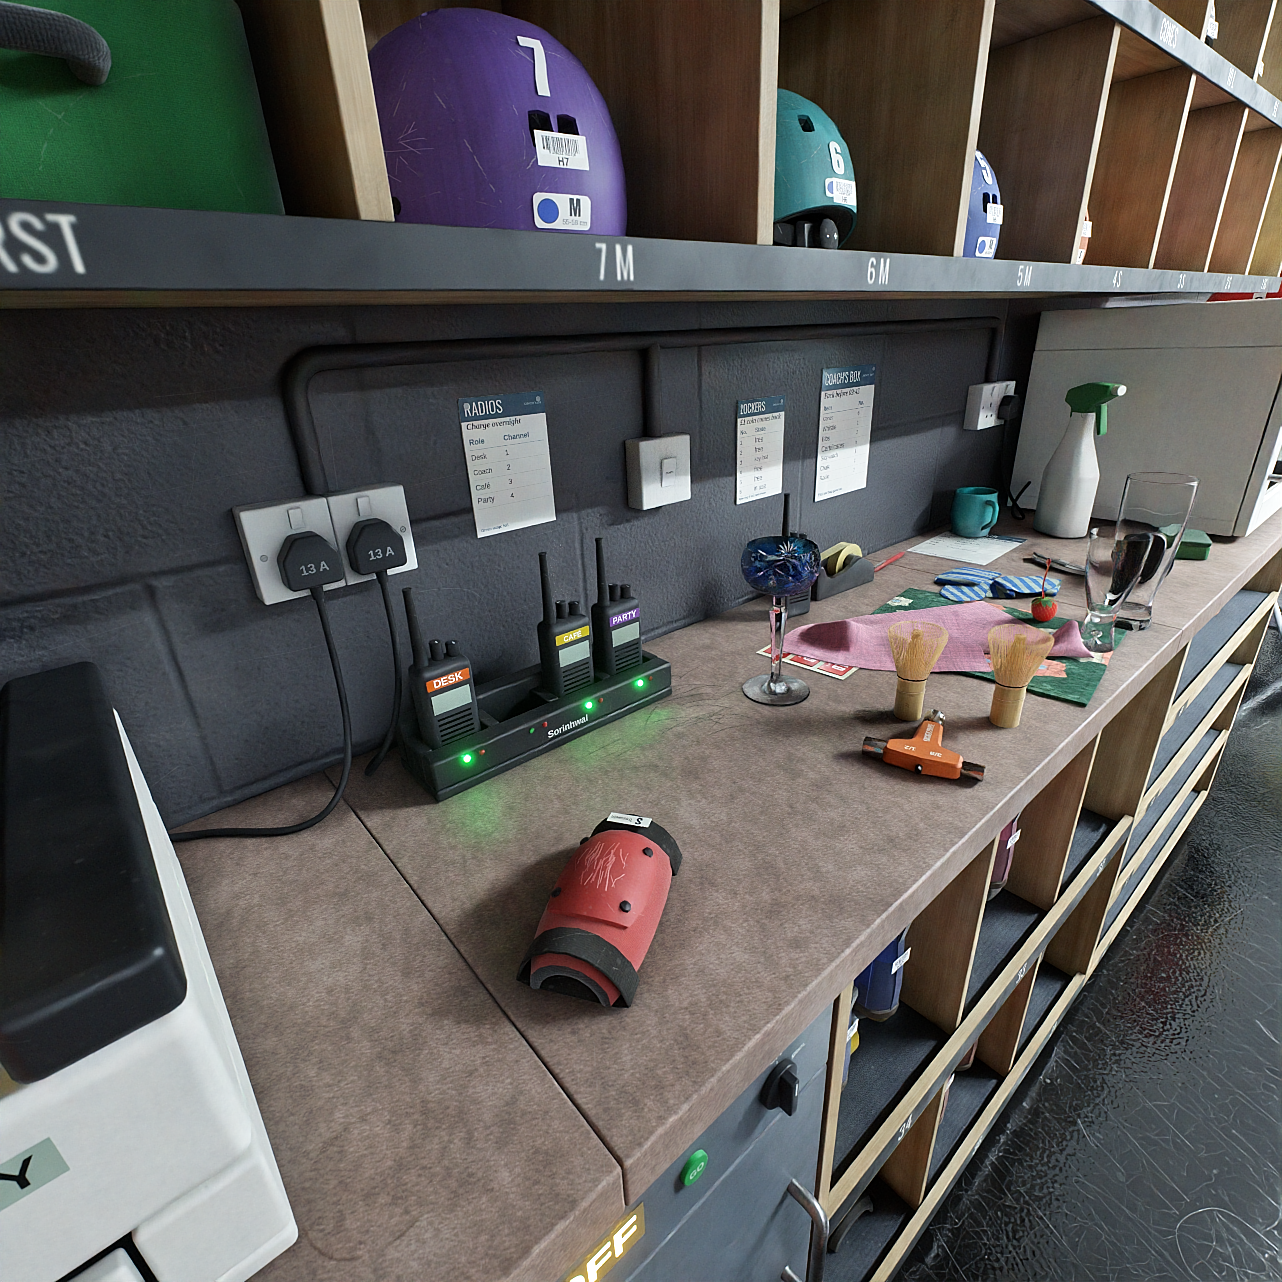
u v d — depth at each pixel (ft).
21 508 1.683
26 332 1.602
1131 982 4.746
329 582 2.036
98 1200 0.864
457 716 2.228
